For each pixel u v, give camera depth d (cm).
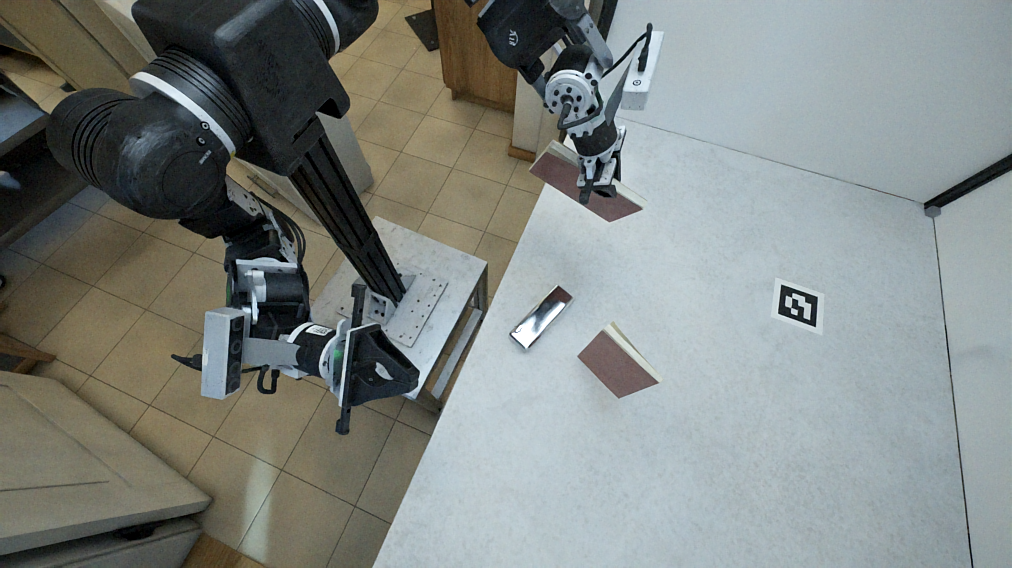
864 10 63.3
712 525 59.5
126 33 132.2
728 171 90.8
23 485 84.9
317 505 123.9
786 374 69.8
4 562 75.4
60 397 130.1
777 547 58.3
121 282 159.3
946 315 74.4
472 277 107.8
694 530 59.2
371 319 101.2
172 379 141.7
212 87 35.5
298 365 39.9
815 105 78.3
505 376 69.6
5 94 157.6
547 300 73.5
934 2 59.4
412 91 210.6
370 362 41.2
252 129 40.4
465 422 66.2
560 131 164.7
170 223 172.2
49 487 89.4
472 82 192.5
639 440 64.9
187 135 33.7
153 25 34.4
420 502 60.9
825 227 83.8
